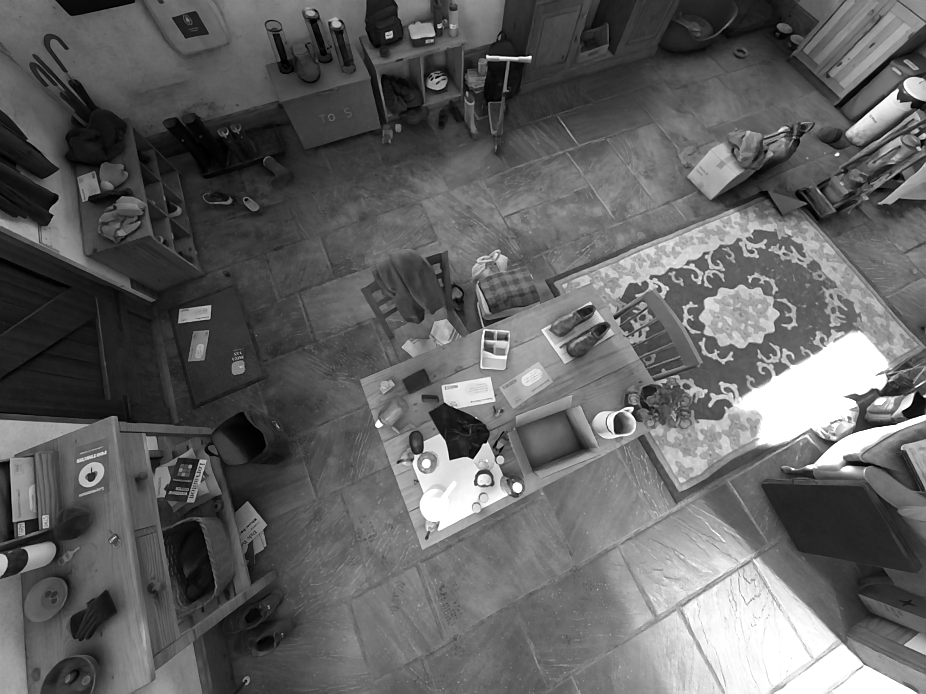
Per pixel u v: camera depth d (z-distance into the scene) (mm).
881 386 2144
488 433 1260
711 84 3082
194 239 2365
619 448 2012
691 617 1751
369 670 1636
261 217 2443
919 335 2315
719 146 2464
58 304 1576
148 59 2060
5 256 1428
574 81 3022
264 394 2040
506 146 2743
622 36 2848
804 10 3214
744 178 2629
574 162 2717
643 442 2017
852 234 2588
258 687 1597
